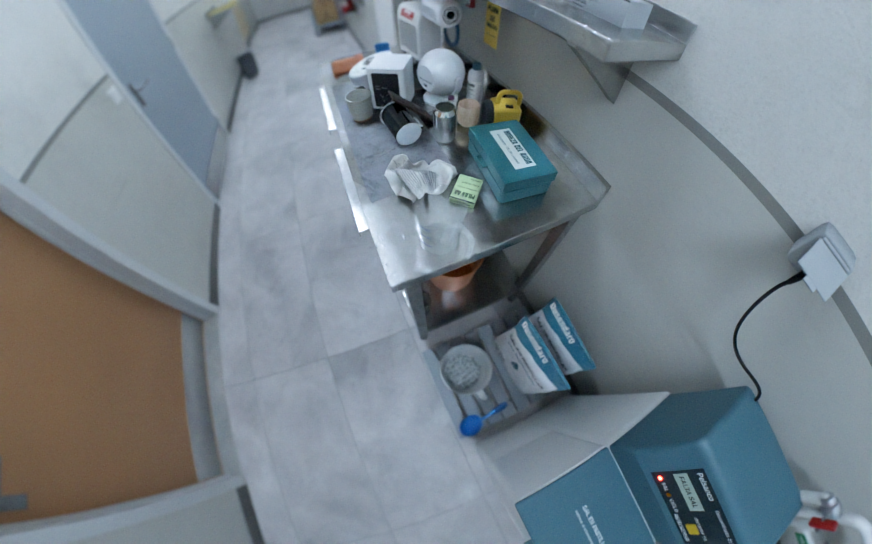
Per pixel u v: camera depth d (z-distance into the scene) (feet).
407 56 2.604
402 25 3.450
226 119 7.625
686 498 0.904
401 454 3.392
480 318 4.541
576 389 3.581
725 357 1.322
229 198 6.141
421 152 2.567
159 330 3.196
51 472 0.860
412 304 2.524
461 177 2.315
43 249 1.626
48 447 0.958
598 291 2.661
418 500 3.003
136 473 1.700
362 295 4.802
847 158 0.502
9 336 1.015
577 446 1.793
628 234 2.065
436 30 3.287
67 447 1.135
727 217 1.194
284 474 3.124
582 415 2.433
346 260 5.179
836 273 0.544
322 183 6.259
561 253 3.140
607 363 2.770
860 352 0.479
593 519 1.232
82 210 2.092
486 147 2.223
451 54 2.563
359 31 9.883
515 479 1.745
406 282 1.904
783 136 0.766
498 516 2.820
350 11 8.699
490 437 3.367
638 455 1.243
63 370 1.469
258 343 4.282
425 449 3.433
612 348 2.631
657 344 1.980
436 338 4.381
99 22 2.344
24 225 1.413
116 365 2.186
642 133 1.621
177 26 4.937
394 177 2.336
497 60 2.893
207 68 6.655
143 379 2.514
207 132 6.144
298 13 15.604
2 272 1.093
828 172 0.599
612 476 1.388
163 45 4.305
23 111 1.289
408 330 4.461
